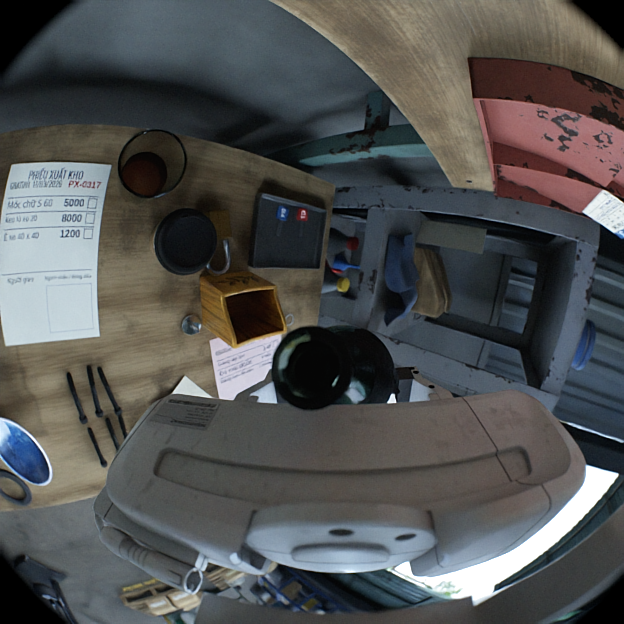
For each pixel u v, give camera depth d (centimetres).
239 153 30.3
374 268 50.3
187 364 33.7
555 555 88.9
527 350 63.8
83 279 19.4
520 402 8.7
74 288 18.7
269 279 42.0
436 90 12.5
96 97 18.7
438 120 17.0
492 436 7.4
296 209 41.5
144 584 84.5
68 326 18.7
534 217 28.0
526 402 8.5
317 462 7.6
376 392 14.3
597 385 54.3
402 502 5.9
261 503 5.9
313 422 9.5
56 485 15.3
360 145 32.0
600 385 53.1
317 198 45.0
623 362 44.6
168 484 6.1
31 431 13.6
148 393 29.2
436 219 76.9
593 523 67.9
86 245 18.7
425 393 12.7
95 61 9.7
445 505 5.2
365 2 5.2
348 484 6.8
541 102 5.9
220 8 9.9
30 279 13.5
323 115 39.6
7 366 11.3
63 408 18.5
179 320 31.3
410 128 26.5
